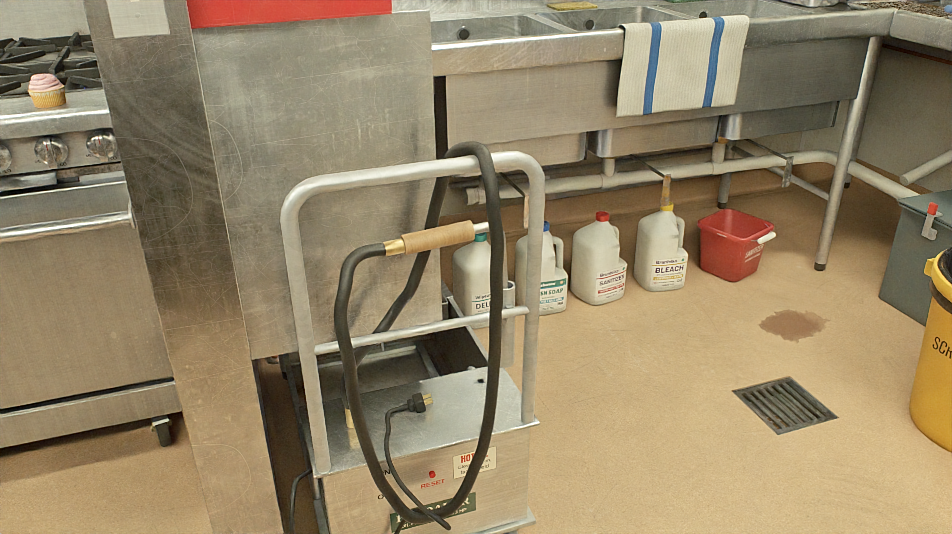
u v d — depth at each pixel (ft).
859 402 6.667
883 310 8.035
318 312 4.444
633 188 10.323
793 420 6.486
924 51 9.856
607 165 8.455
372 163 4.144
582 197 10.112
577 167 9.389
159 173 3.540
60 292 5.186
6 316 5.134
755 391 6.839
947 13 7.603
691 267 8.947
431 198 4.082
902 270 7.878
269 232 4.123
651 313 8.043
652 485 5.813
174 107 3.432
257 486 4.538
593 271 7.993
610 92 6.796
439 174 3.623
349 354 3.854
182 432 6.422
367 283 4.466
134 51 3.275
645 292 8.438
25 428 5.554
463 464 4.636
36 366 5.361
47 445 6.286
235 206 3.996
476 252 7.552
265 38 3.674
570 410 6.629
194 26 3.432
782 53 7.227
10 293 5.075
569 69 6.562
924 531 5.359
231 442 4.338
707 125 7.465
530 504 5.657
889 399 6.698
